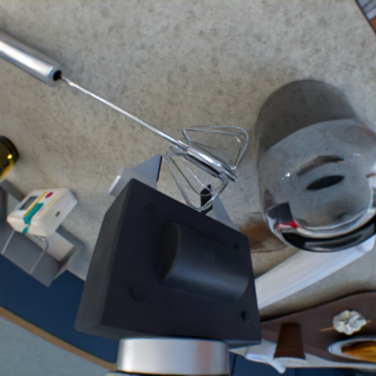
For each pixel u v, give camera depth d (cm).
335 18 10.8
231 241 14.3
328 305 29.5
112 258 8.7
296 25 11.8
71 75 18.0
